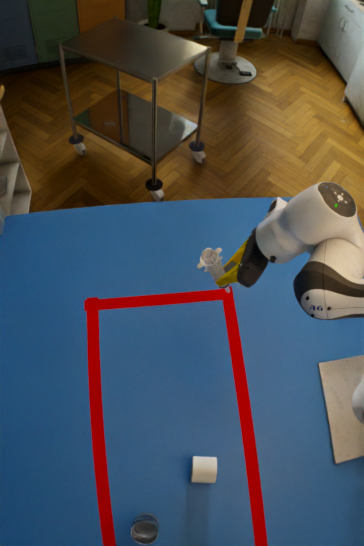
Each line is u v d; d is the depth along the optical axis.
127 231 1.222
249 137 2.618
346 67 2.937
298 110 2.826
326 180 2.486
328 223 0.551
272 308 1.132
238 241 1.229
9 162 1.912
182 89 2.839
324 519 0.851
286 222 0.606
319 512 0.862
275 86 2.961
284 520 0.852
